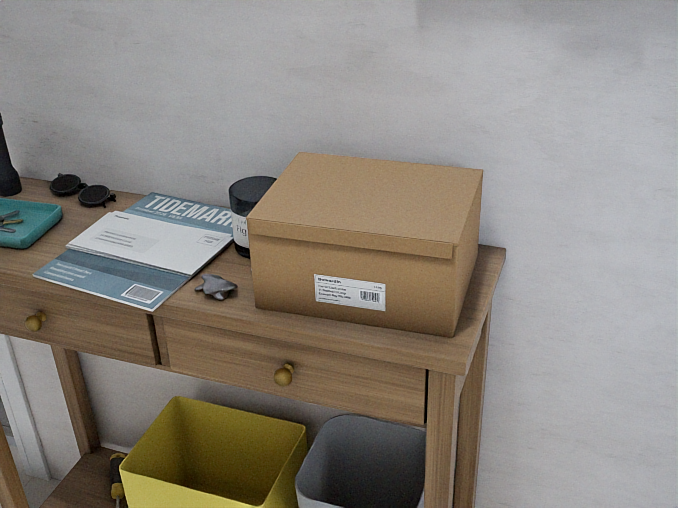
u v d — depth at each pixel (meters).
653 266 1.120
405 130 1.145
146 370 1.594
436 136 1.133
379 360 1.016
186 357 1.135
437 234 0.949
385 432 1.394
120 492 1.599
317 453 1.369
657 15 0.957
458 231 0.953
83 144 1.359
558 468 1.361
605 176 1.079
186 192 1.336
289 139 1.217
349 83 1.138
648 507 1.337
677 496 1.305
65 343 1.210
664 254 1.105
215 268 1.156
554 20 1.001
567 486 1.374
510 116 1.082
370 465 1.443
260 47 1.157
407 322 1.008
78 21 1.240
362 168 1.106
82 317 1.168
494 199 1.152
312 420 1.505
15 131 1.397
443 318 0.989
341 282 1.006
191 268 1.138
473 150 1.125
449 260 0.945
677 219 1.074
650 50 0.980
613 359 1.217
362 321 1.028
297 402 1.494
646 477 1.307
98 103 1.306
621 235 1.113
